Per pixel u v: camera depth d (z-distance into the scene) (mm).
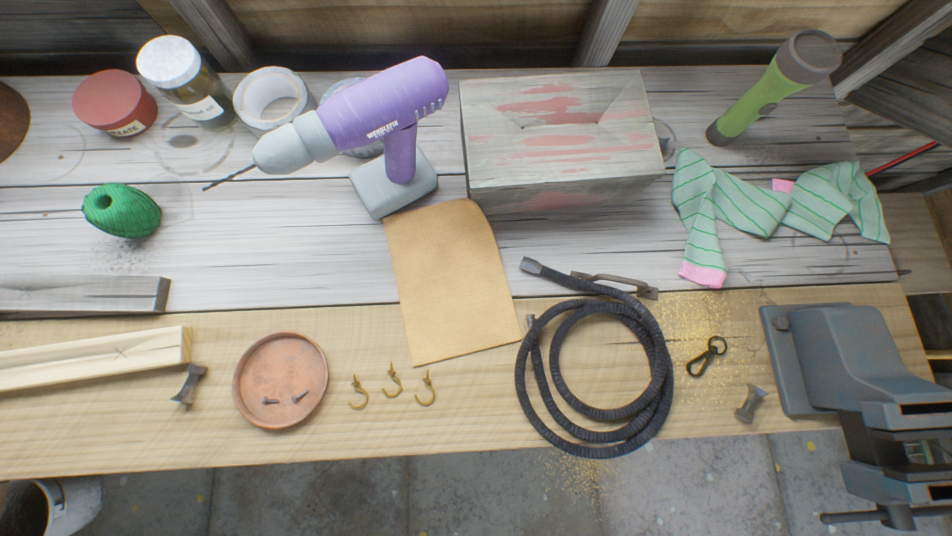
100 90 549
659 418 483
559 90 504
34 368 466
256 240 540
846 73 702
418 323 514
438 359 502
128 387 484
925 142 1050
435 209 544
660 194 581
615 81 511
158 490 1196
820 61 442
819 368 478
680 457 1273
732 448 1286
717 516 1231
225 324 508
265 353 496
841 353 451
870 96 709
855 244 570
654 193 581
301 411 480
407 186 526
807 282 552
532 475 1243
